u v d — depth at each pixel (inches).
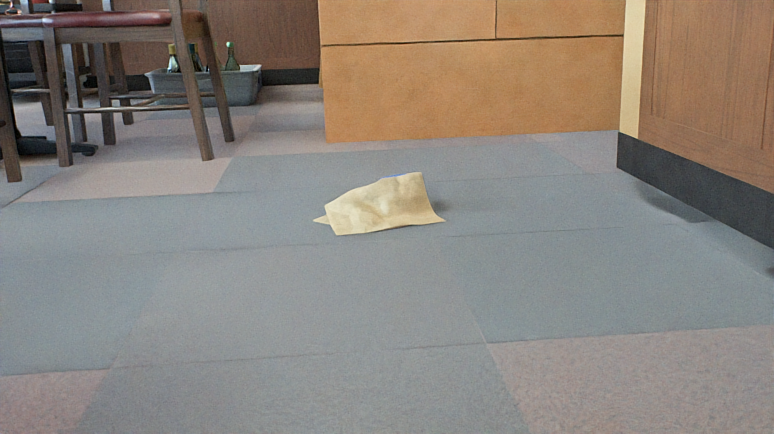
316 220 65.26
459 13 100.80
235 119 129.70
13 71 160.23
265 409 34.73
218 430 33.11
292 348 40.92
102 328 44.37
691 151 65.90
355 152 96.34
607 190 72.87
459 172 82.83
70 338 43.13
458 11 100.72
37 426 33.92
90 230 64.87
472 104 104.16
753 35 55.58
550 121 105.74
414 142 102.11
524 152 92.81
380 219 64.08
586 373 37.13
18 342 42.82
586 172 80.85
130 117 127.05
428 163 88.12
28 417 34.72
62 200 75.89
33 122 134.01
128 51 181.84
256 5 181.66
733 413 33.16
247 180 82.25
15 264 56.49
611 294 47.02
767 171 54.72
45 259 57.51
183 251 58.30
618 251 55.04
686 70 66.23
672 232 59.11
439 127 104.59
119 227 65.51
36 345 42.35
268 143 104.98
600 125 106.52
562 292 47.60
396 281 50.44
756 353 38.65
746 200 57.48
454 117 104.41
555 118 105.69
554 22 102.20
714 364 37.64
